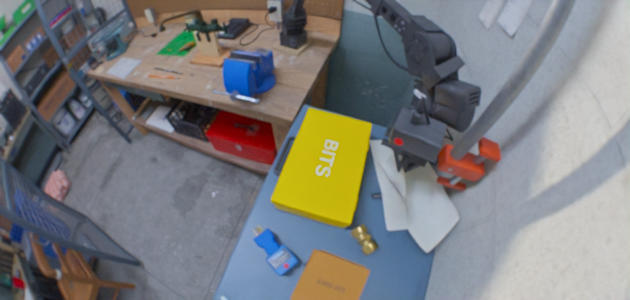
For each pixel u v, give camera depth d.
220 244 1.297
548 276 0.094
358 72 1.196
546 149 0.151
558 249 0.096
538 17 0.148
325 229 0.383
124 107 1.389
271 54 0.743
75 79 0.886
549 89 0.149
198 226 1.348
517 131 0.214
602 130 0.063
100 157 1.582
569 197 0.102
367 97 1.332
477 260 0.224
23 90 0.751
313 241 0.371
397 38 0.931
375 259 0.354
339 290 0.323
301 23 0.800
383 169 0.431
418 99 0.326
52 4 0.684
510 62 0.239
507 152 0.231
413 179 0.414
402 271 0.340
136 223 1.299
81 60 1.498
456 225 0.319
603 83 0.056
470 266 0.234
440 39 0.262
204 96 0.761
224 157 1.365
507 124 0.241
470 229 0.272
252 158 1.333
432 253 0.356
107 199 1.364
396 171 0.408
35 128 1.086
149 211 1.364
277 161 0.430
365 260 0.353
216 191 1.495
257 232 0.375
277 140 0.941
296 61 0.878
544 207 0.136
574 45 0.090
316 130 0.436
